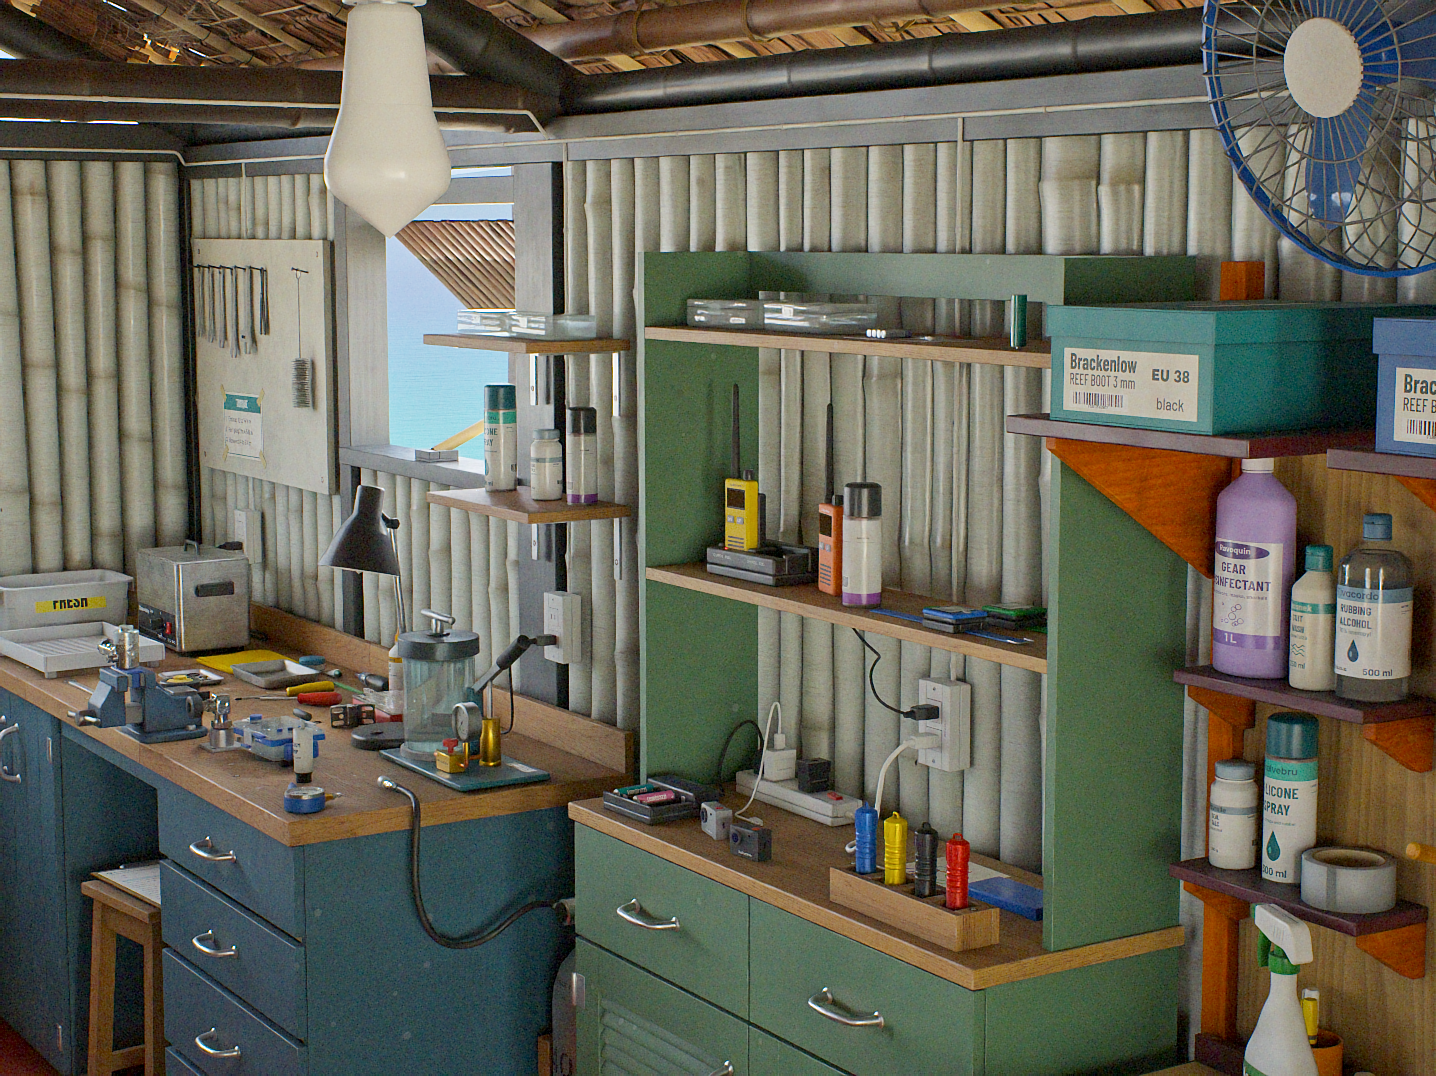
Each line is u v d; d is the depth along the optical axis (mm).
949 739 3263
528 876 3979
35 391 5590
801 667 3672
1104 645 2814
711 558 3478
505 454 4204
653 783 3544
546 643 4194
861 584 3162
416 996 3889
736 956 3200
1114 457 2667
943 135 3235
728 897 3207
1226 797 2724
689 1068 3332
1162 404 2404
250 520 5438
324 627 5120
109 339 5666
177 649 5146
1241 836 2726
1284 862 2662
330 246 5013
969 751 3285
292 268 5047
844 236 3463
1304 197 2706
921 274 3246
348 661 5011
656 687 3596
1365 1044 2681
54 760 4807
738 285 3597
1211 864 2758
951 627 2968
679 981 3333
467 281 4926
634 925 3430
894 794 3479
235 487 5621
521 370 4321
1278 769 2653
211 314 5546
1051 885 2814
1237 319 2346
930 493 3359
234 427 5494
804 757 3646
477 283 4899
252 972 3932
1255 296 2741
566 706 4308
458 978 3928
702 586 3428
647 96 3920
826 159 3512
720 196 3734
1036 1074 2830
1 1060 5199
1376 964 2659
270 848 3825
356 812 3785
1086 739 2815
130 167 5646
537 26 4301
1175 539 2731
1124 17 2970
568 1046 3801
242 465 5472
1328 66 2222
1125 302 2772
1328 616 2585
